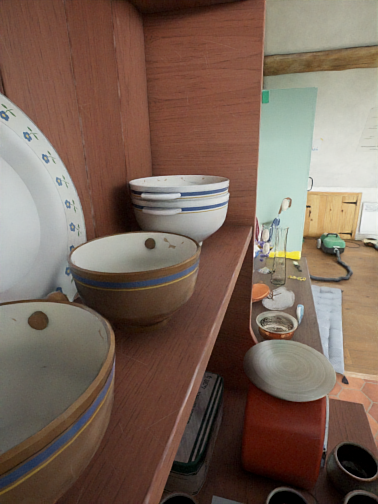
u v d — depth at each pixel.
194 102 0.486
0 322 0.154
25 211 0.250
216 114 0.484
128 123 0.445
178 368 0.194
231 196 0.522
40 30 0.275
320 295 2.786
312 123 2.708
